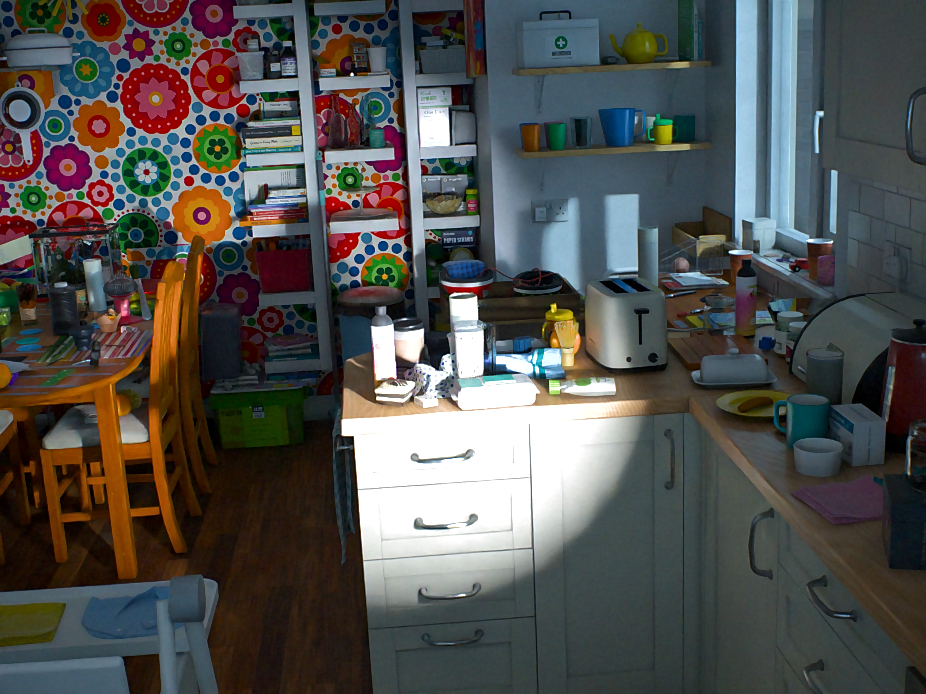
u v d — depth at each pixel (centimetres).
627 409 266.6
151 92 523.3
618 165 461.2
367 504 271.8
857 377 244.6
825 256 354.3
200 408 500.0
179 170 532.5
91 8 512.9
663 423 272.3
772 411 251.8
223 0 516.1
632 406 266.5
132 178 531.8
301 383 522.7
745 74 416.4
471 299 284.6
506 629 282.0
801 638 214.8
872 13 224.9
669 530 278.9
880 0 220.9
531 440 270.9
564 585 281.2
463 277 449.0
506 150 456.6
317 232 516.0
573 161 459.5
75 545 429.3
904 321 251.0
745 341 304.8
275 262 519.2
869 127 230.1
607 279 304.6
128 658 345.5
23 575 405.7
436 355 296.3
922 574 174.2
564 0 444.5
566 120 455.5
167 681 180.6
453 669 284.5
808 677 197.8
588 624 284.2
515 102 452.4
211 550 419.5
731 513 255.3
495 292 466.4
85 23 514.2
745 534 245.9
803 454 215.1
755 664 244.3
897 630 160.8
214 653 346.3
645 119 450.2
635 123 457.7
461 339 272.8
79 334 399.7
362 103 531.2
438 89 504.1
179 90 524.0
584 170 460.7
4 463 522.8
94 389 362.8
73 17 513.2
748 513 242.9
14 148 524.8
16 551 426.3
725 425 245.8
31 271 499.9
